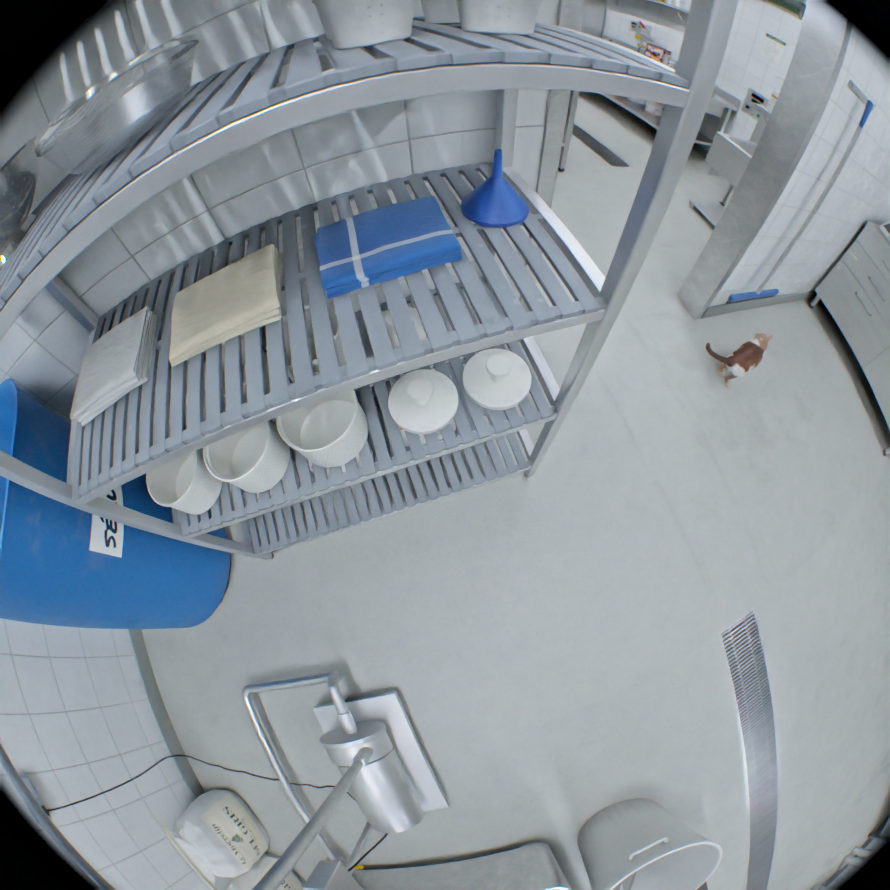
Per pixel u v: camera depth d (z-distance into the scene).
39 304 0.397
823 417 1.471
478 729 1.084
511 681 1.145
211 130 0.140
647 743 1.030
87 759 0.423
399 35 0.176
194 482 0.691
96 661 0.777
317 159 0.532
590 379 1.512
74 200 0.134
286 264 0.548
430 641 1.195
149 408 0.465
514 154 0.654
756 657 1.120
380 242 0.518
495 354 0.890
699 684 1.099
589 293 0.518
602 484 1.370
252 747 1.011
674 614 1.203
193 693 1.069
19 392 0.408
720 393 1.501
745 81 1.317
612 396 1.488
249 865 0.576
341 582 1.258
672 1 1.044
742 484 1.361
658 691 1.105
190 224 0.522
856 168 0.599
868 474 1.357
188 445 0.459
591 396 1.487
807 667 1.055
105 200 0.134
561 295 0.516
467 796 0.982
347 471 0.817
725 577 1.238
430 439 0.841
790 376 1.548
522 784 0.998
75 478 0.425
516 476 1.383
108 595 0.616
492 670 1.160
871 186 0.675
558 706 1.108
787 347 1.613
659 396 1.490
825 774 0.758
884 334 1.155
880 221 0.938
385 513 1.179
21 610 0.326
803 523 1.291
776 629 1.142
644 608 1.217
